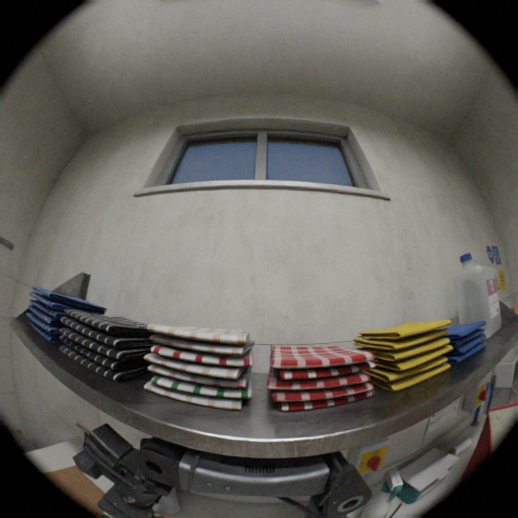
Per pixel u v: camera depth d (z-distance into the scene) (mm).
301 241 532
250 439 124
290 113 828
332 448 112
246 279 495
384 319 436
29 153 455
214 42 588
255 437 127
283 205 581
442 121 748
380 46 448
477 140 539
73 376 136
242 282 493
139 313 462
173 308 468
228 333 329
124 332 246
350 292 472
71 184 743
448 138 861
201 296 480
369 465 200
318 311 457
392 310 443
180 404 183
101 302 471
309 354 287
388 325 428
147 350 279
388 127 833
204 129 877
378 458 200
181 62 692
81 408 306
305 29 486
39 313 212
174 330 231
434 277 469
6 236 400
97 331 222
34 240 603
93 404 123
